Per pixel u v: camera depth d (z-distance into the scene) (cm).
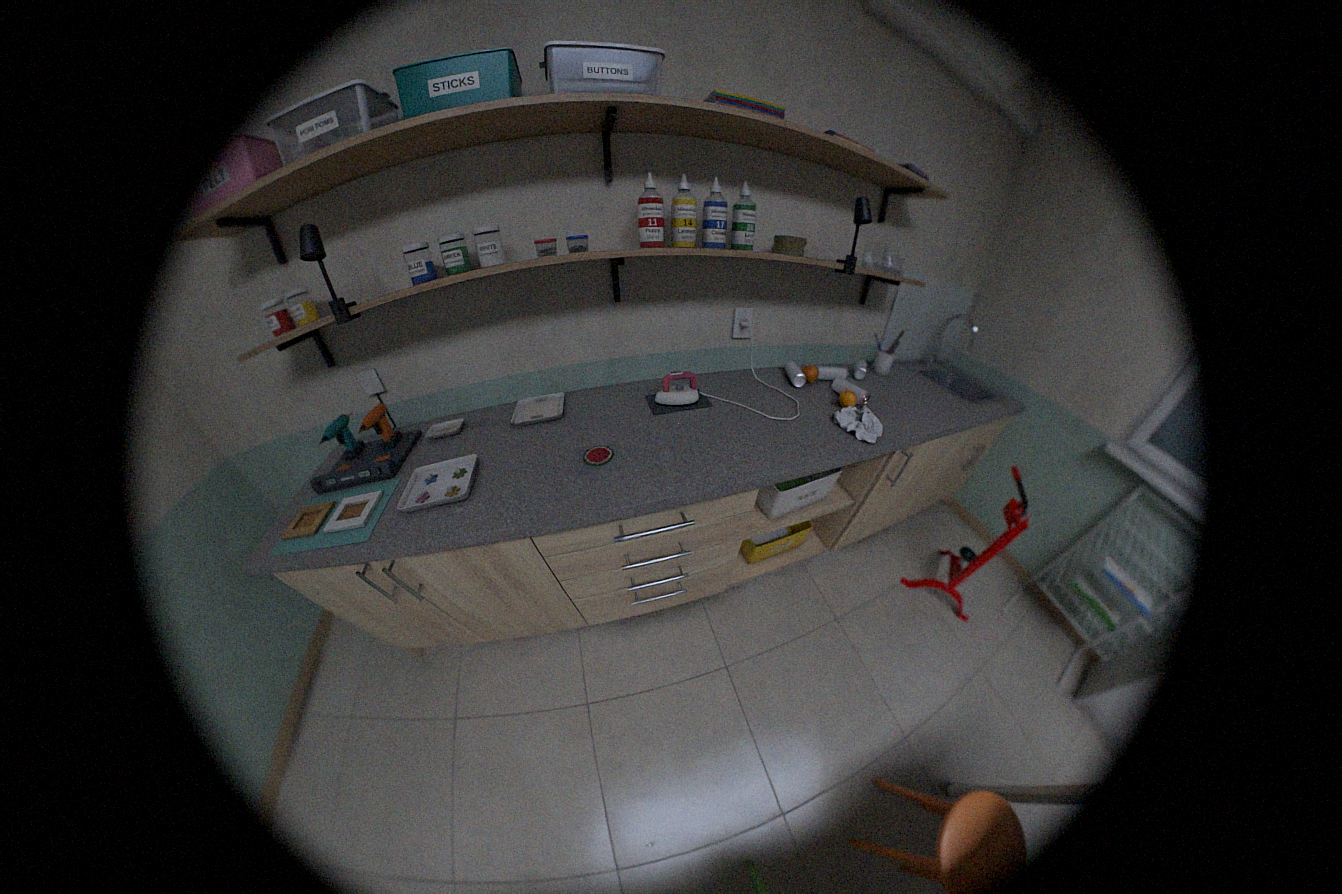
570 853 51.0
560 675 100.4
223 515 56.0
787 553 127.7
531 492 61.4
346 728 65.3
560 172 57.1
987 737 60.5
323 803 40.6
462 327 75.6
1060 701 57.4
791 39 39.5
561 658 106.0
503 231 62.8
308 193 33.3
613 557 76.3
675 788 69.4
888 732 74.3
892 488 104.7
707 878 45.9
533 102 34.3
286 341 45.4
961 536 141.8
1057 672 67.1
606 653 108.8
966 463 125.6
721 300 93.8
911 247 92.2
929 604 112.7
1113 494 62.7
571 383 99.2
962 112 51.6
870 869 39.8
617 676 101.4
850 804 58.0
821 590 127.5
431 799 55.8
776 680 97.7
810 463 67.8
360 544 47.3
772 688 95.4
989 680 77.3
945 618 105.3
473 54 25.1
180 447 40.2
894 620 110.1
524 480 64.4
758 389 99.4
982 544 134.6
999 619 97.1
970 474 143.5
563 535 65.1
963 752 59.8
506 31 29.3
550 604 85.9
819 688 92.9
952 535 143.5
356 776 53.0
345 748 59.3
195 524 43.6
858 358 126.6
